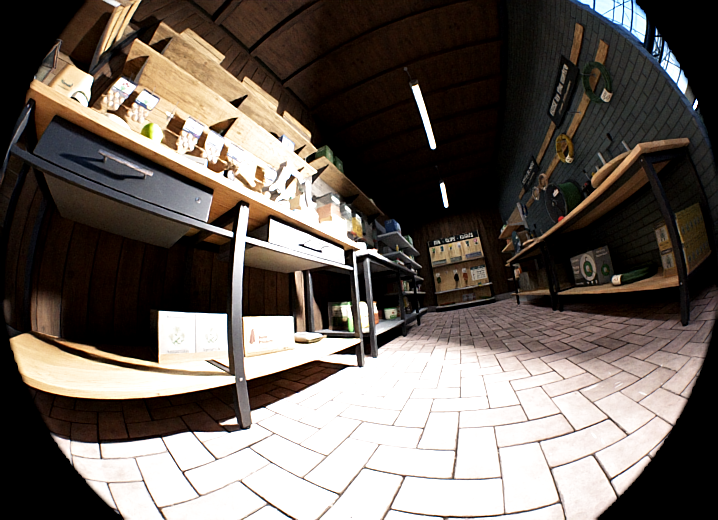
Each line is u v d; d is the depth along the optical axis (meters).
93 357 0.233
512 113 2.302
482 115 2.754
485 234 4.896
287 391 0.777
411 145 3.557
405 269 2.506
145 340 0.594
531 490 0.103
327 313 2.046
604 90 0.523
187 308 0.806
